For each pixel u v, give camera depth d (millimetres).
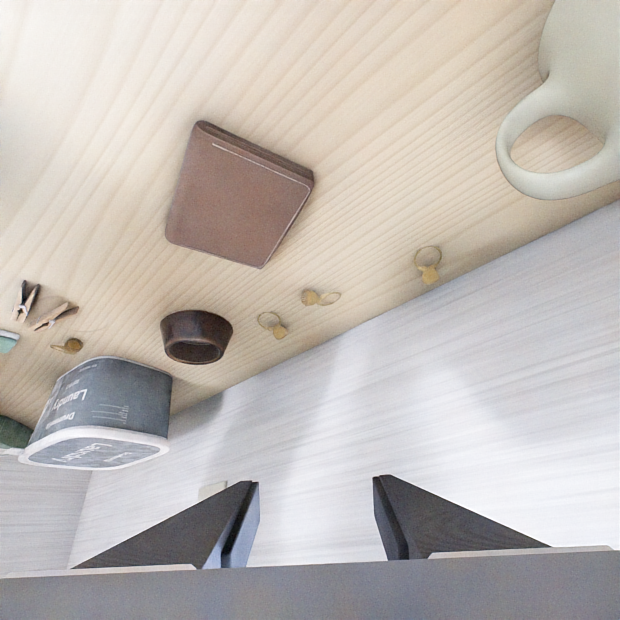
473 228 339
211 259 342
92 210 282
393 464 372
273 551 427
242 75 212
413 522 69
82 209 281
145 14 184
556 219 339
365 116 239
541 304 338
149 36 192
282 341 491
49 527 760
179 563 57
